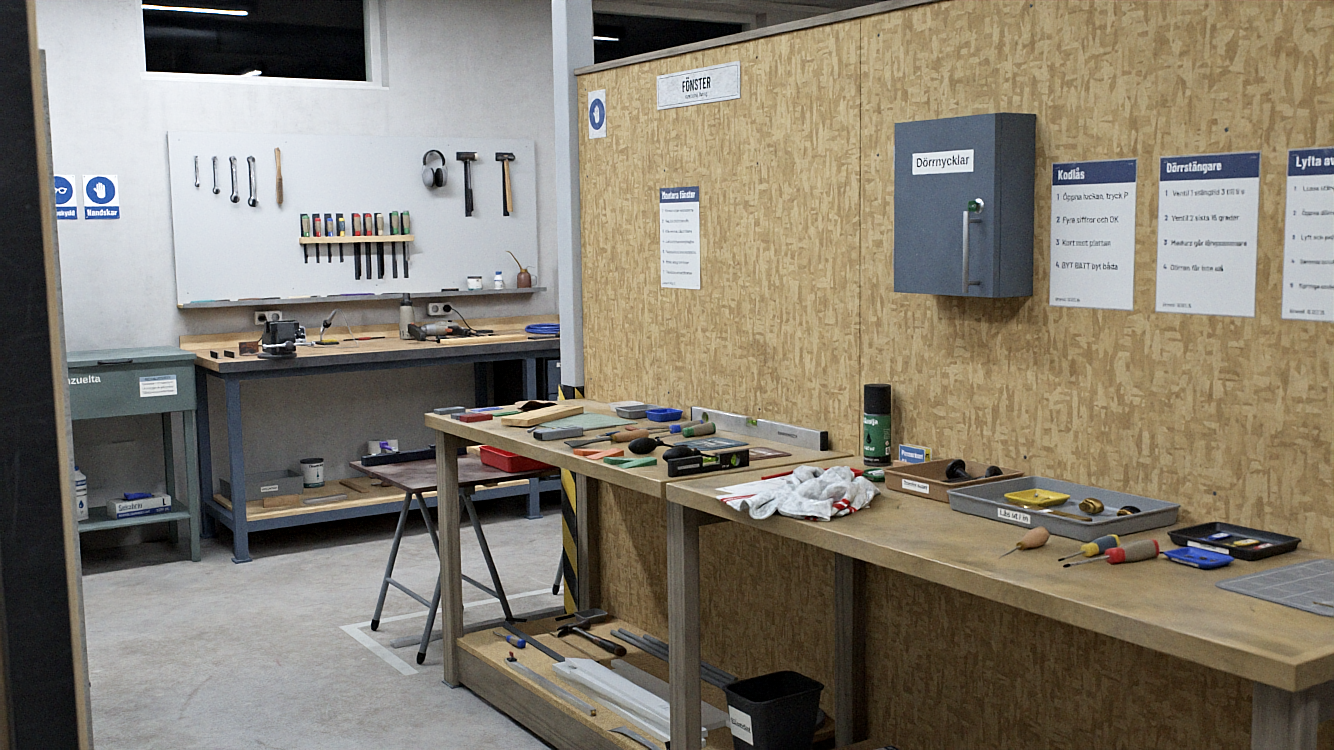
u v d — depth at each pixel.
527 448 3.579
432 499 6.334
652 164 4.015
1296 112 2.283
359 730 3.886
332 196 6.566
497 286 7.028
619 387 4.283
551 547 6.043
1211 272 2.443
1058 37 2.697
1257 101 2.342
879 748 3.114
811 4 8.102
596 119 4.269
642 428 3.744
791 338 3.510
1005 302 2.872
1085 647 2.761
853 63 3.222
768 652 3.707
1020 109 2.795
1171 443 2.546
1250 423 2.402
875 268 3.213
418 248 6.835
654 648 4.064
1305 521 2.327
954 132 2.796
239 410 5.794
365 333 6.723
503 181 7.061
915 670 3.204
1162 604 2.010
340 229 6.563
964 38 2.913
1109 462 2.673
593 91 4.272
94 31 5.940
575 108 4.378
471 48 6.925
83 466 6.082
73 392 5.528
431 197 6.848
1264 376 2.372
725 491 2.896
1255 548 2.311
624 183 4.159
